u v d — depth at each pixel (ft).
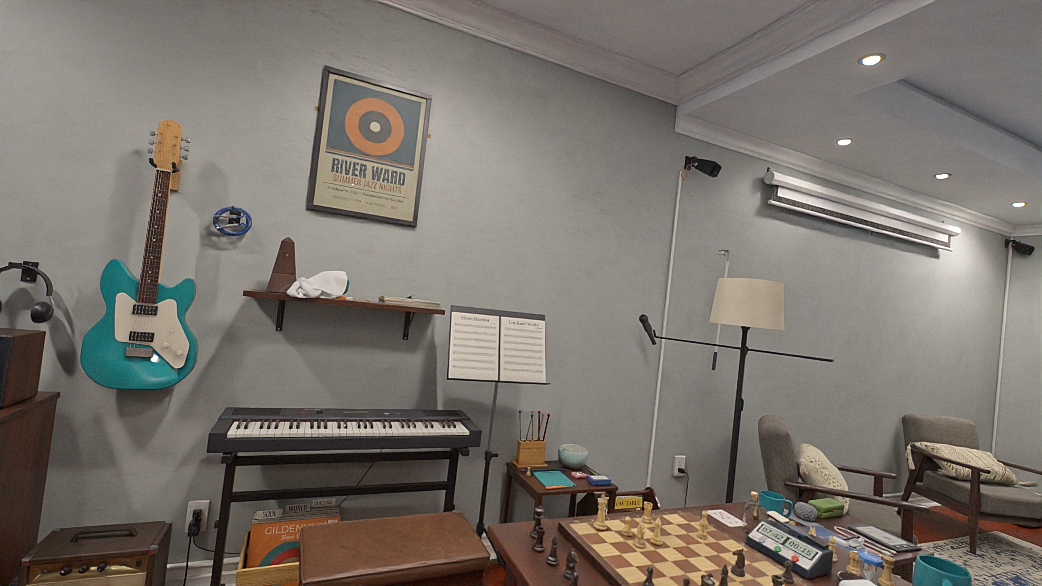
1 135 5.222
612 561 3.085
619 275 8.511
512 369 6.682
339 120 6.563
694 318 9.233
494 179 7.521
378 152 6.779
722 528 3.927
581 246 8.184
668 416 9.028
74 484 5.535
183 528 5.969
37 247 5.360
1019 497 9.811
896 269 11.801
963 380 13.132
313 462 5.832
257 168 6.205
